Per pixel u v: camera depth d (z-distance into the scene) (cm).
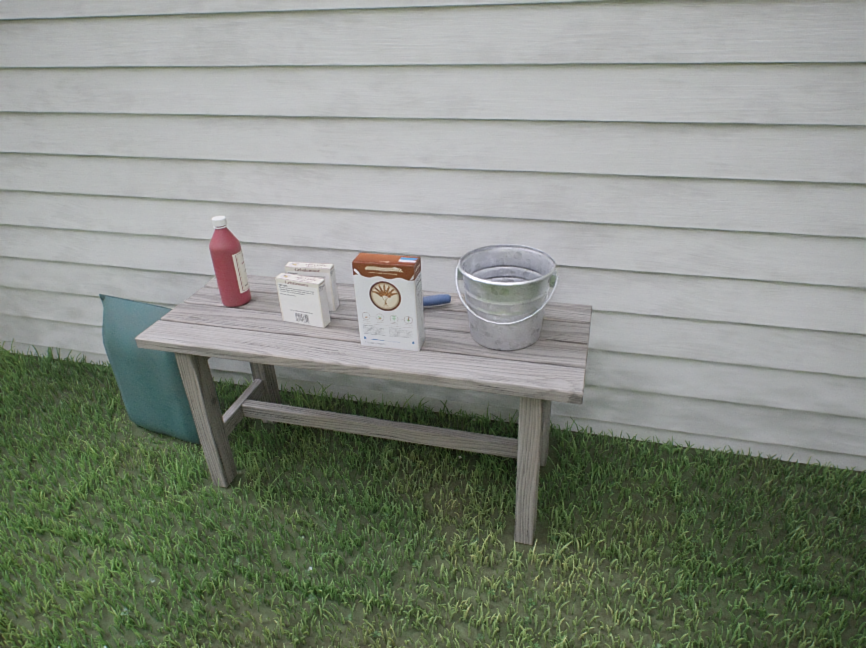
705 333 149.9
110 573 139.3
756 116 123.8
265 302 152.4
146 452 174.2
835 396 148.7
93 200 180.4
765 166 127.9
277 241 169.4
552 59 128.6
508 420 179.9
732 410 158.3
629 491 152.2
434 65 136.3
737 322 145.7
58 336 213.5
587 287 152.0
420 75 138.0
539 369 122.3
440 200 150.9
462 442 150.9
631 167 135.0
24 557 143.3
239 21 142.9
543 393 117.2
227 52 146.8
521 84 133.1
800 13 114.1
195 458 169.9
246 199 165.4
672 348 153.7
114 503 154.2
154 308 162.1
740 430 160.0
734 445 163.7
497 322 124.6
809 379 148.7
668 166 132.9
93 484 161.0
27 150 176.9
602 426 172.0
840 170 124.6
